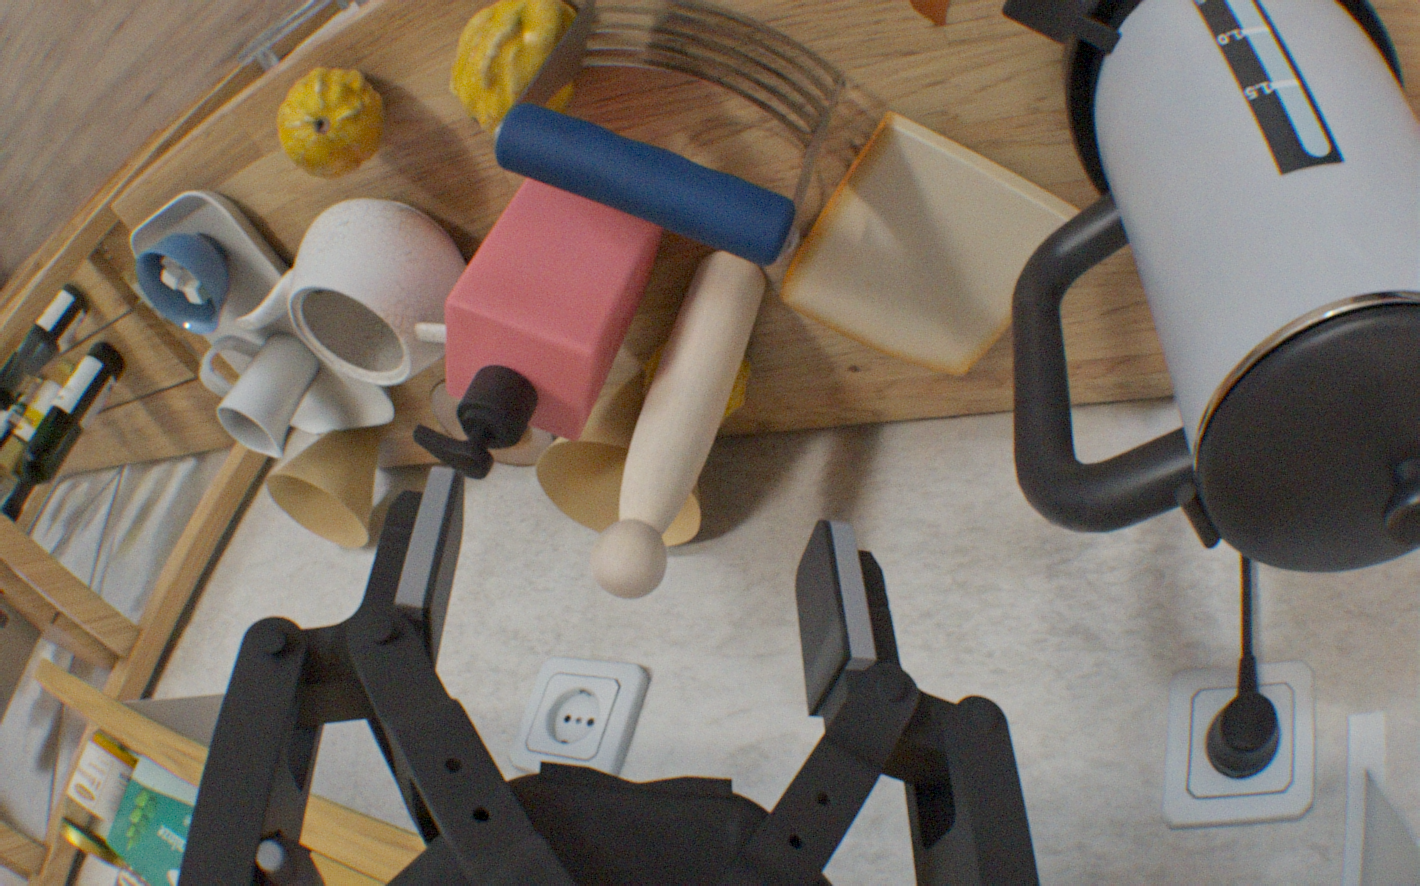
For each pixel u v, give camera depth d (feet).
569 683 1.810
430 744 0.393
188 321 2.060
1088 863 1.114
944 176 1.284
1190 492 0.722
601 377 1.483
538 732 1.758
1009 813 0.434
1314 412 0.565
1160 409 1.580
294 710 0.412
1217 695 1.141
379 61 1.444
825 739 0.442
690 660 1.754
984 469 1.714
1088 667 1.335
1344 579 1.146
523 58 1.181
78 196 6.930
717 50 1.251
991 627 1.482
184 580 2.842
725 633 1.759
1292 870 0.908
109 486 4.364
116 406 3.660
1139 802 1.134
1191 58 0.761
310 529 2.548
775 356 1.801
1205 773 1.072
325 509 2.571
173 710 1.921
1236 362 0.618
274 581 2.709
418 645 0.452
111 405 3.640
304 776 0.438
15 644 2.818
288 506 2.498
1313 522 0.654
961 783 0.450
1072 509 0.859
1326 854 0.887
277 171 1.750
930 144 1.250
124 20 4.976
